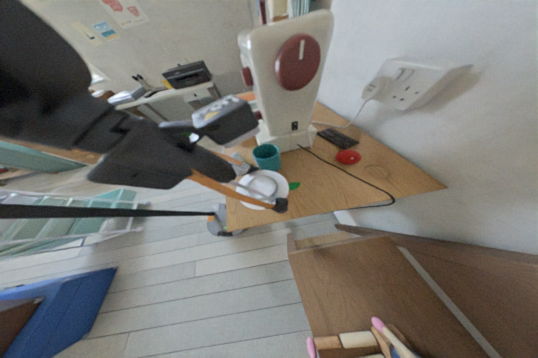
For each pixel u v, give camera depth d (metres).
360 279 0.330
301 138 0.314
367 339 0.261
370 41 0.290
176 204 1.136
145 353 0.599
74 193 1.498
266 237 0.835
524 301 0.173
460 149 0.219
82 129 0.053
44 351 0.558
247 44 0.141
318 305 0.314
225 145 0.096
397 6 0.229
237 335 0.587
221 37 1.178
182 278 0.767
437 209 0.285
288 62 0.138
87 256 0.962
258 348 0.553
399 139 0.308
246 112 0.077
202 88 1.156
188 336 0.611
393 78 0.242
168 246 0.906
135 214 0.406
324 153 0.343
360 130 0.378
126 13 0.960
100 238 1.044
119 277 0.830
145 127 0.070
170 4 0.960
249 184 0.249
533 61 0.143
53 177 1.828
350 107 0.416
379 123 0.341
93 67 1.192
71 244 1.054
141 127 0.068
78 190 1.528
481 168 0.205
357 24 0.304
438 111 0.228
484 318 0.223
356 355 0.261
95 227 0.815
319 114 0.474
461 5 0.171
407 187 0.248
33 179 1.891
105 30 1.016
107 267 0.885
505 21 0.149
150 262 0.857
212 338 0.594
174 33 1.101
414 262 0.398
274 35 0.131
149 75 1.344
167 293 0.733
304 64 0.142
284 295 0.645
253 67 0.160
